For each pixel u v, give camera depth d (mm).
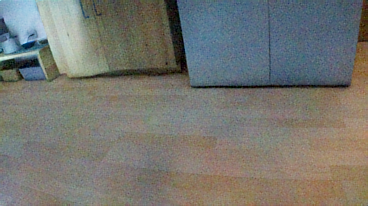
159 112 1120
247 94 1114
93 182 790
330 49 935
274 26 975
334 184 584
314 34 930
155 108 1160
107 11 1353
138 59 1455
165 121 1045
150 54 1412
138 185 747
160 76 1494
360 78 1032
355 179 576
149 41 1371
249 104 1036
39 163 929
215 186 687
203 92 1211
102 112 1223
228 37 1070
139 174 791
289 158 715
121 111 1195
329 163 653
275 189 627
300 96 1009
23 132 1189
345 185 570
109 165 856
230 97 1119
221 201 636
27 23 2135
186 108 1107
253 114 966
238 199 629
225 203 627
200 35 1107
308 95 1002
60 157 945
